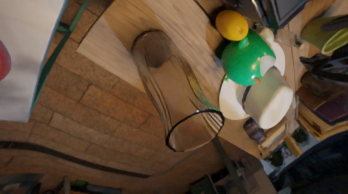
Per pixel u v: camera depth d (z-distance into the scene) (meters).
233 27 0.249
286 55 0.453
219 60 0.384
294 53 0.461
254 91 0.413
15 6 0.182
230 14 0.248
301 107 0.750
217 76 0.418
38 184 1.745
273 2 0.155
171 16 0.277
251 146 0.898
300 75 0.581
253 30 0.282
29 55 0.220
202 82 0.416
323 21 0.357
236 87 0.470
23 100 0.267
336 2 0.367
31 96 0.269
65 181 1.782
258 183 3.010
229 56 0.313
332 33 0.335
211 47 0.352
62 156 1.565
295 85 0.625
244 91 0.446
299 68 0.539
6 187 1.563
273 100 0.371
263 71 0.300
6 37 0.199
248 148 0.899
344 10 0.398
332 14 0.392
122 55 0.300
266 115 0.402
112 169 2.051
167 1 0.254
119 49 0.290
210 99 0.470
